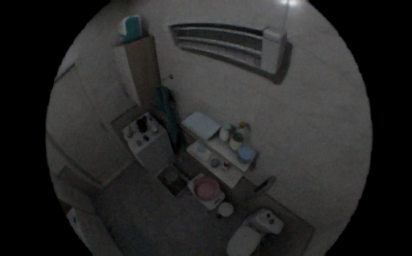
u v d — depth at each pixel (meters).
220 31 0.378
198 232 1.505
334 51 0.173
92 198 1.510
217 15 0.382
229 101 0.683
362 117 0.177
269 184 0.647
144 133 1.576
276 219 0.987
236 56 0.401
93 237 0.688
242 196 1.249
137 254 1.091
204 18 0.349
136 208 1.631
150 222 1.522
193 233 1.491
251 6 0.270
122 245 1.124
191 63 0.695
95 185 1.513
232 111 0.712
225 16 0.366
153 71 0.963
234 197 1.542
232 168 1.034
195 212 1.713
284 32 0.222
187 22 0.361
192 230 1.521
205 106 0.862
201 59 0.624
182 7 0.431
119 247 1.076
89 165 1.404
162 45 0.756
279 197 0.837
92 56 0.723
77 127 1.012
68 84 0.649
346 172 0.311
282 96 0.445
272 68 0.319
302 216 0.726
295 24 0.221
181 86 0.918
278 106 0.486
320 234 0.505
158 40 0.746
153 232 1.421
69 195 0.808
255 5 0.258
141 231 1.390
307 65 0.291
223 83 0.633
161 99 0.992
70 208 0.698
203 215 1.688
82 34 0.412
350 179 0.291
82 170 1.252
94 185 1.491
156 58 0.901
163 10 0.506
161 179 1.984
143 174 2.049
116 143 1.773
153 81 1.029
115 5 0.479
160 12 0.530
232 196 1.570
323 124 0.354
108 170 1.825
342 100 0.240
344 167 0.318
